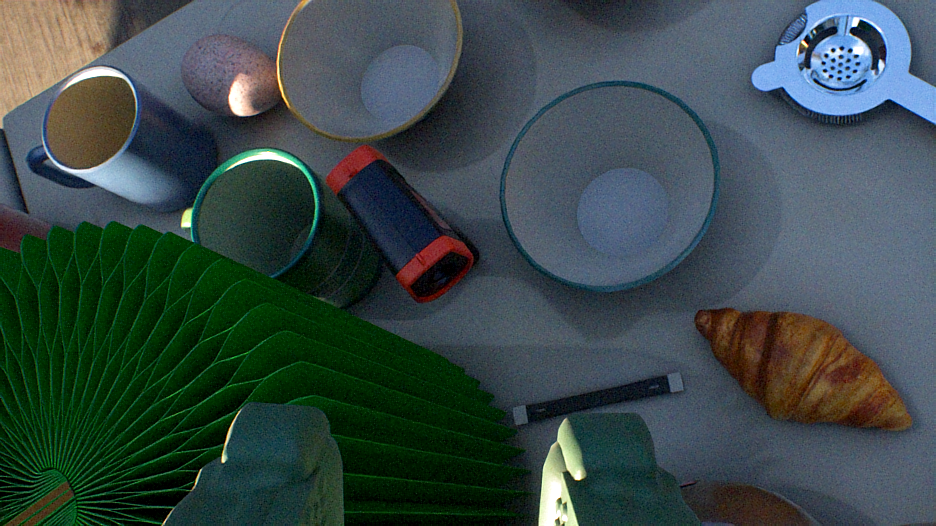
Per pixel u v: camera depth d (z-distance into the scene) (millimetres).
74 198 765
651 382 605
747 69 638
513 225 594
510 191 601
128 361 370
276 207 660
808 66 627
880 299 585
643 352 617
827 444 575
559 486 161
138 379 366
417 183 686
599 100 603
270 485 151
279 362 374
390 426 429
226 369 365
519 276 650
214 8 767
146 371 365
